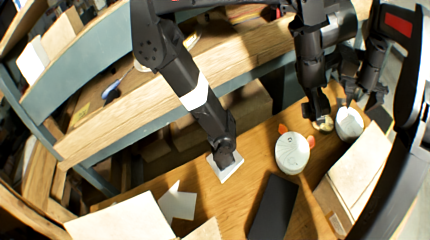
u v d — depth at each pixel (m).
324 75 0.266
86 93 0.733
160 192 0.502
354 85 0.332
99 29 0.329
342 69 0.234
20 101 0.295
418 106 0.073
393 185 0.105
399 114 0.105
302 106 0.298
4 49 0.196
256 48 0.506
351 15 0.176
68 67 0.338
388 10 0.151
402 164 0.096
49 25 4.143
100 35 0.337
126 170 1.257
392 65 1.320
